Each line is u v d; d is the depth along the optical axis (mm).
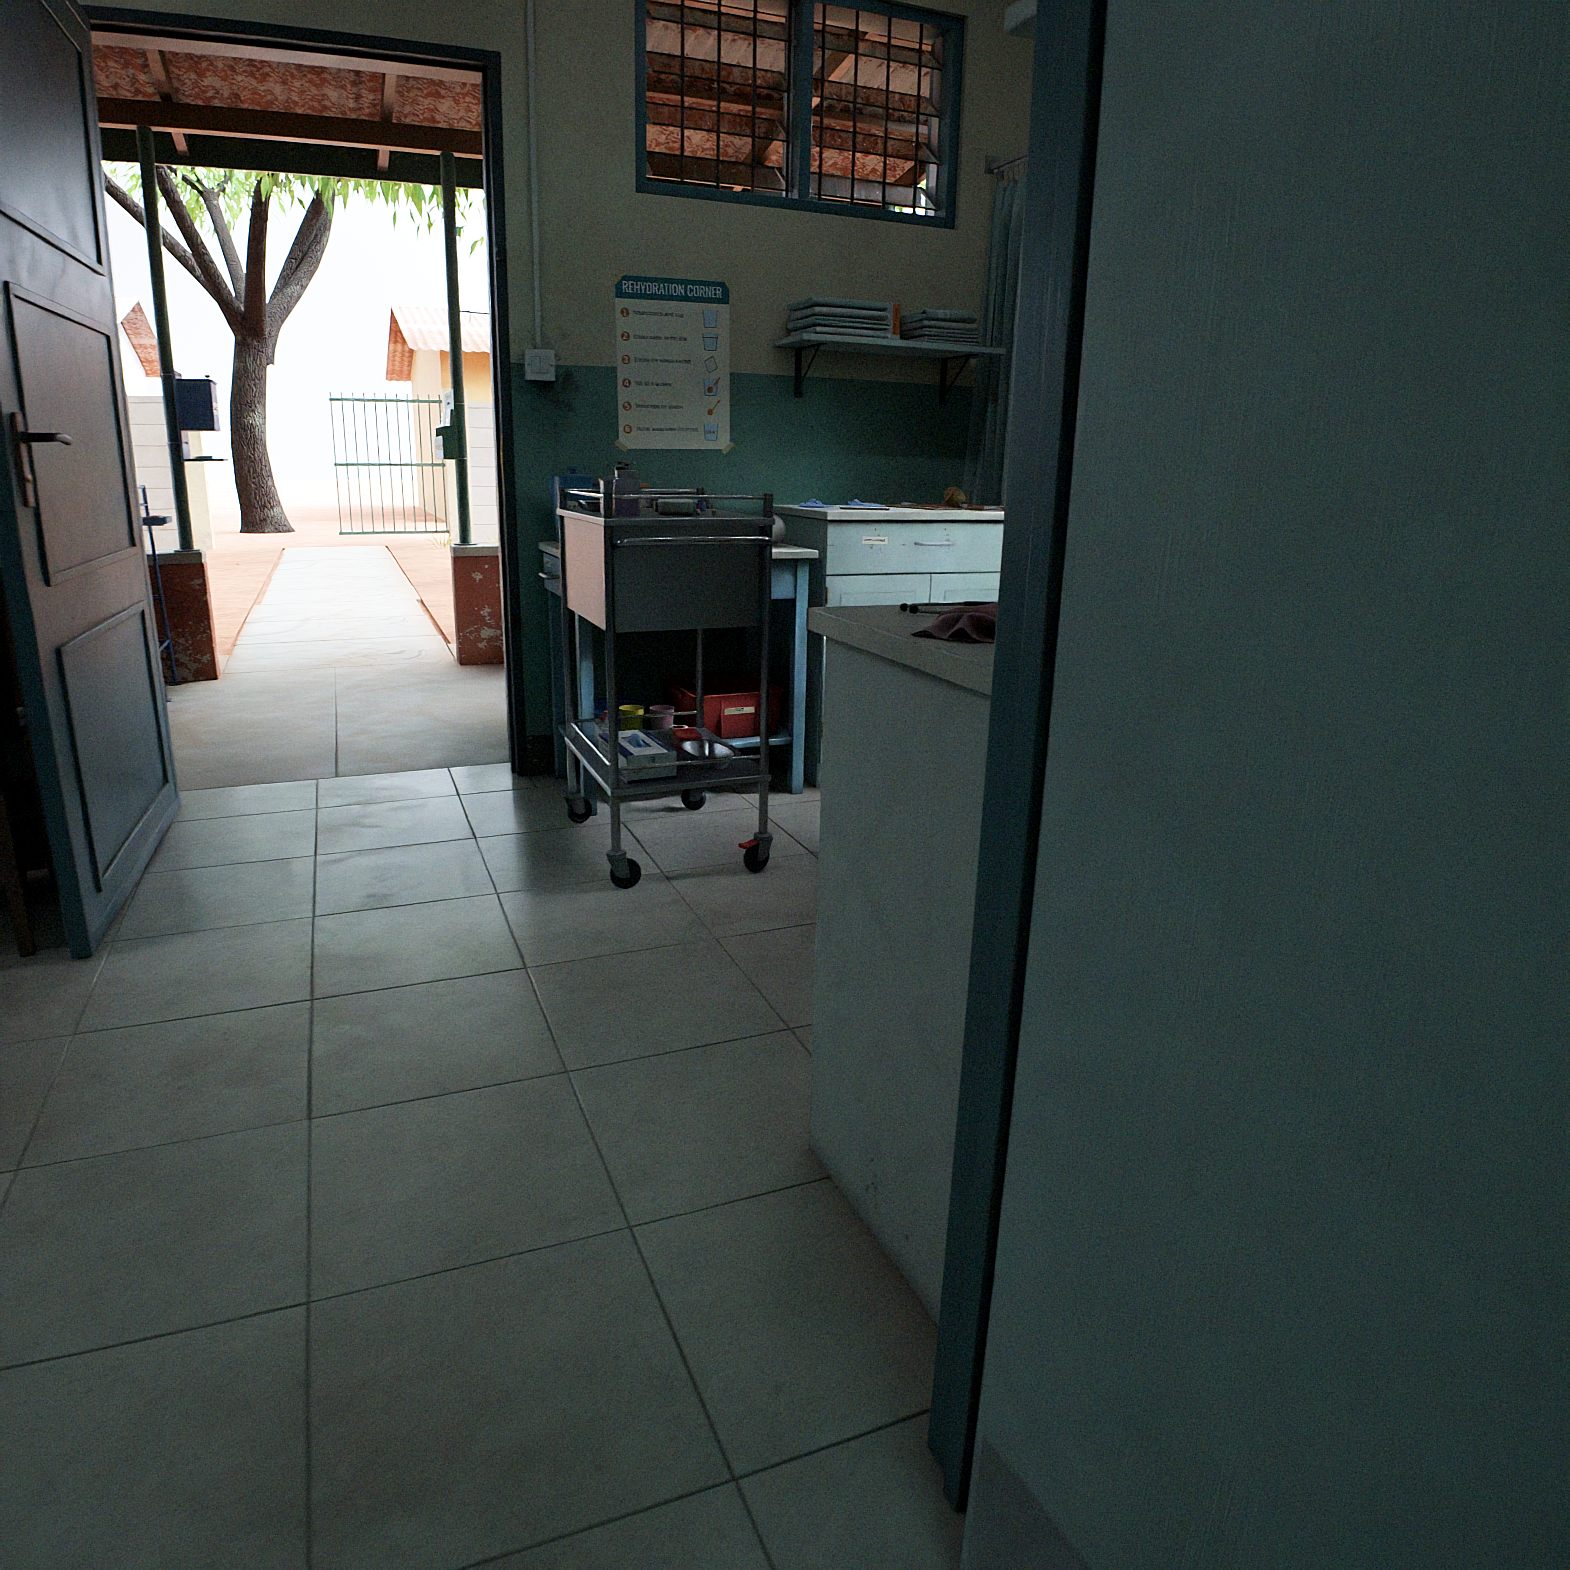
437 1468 1036
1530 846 429
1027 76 3382
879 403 3499
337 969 2078
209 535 11517
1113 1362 708
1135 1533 702
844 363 3415
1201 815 593
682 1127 1609
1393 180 448
